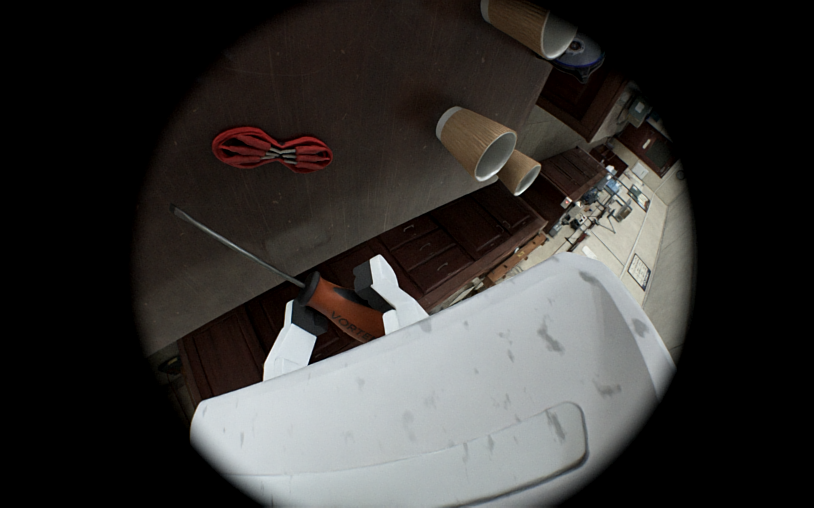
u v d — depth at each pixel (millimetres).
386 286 102
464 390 59
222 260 319
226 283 355
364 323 119
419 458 55
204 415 89
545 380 52
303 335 119
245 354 1414
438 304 1872
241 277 371
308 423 70
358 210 450
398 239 2140
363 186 410
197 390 1211
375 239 2100
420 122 373
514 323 64
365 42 220
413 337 74
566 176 3469
